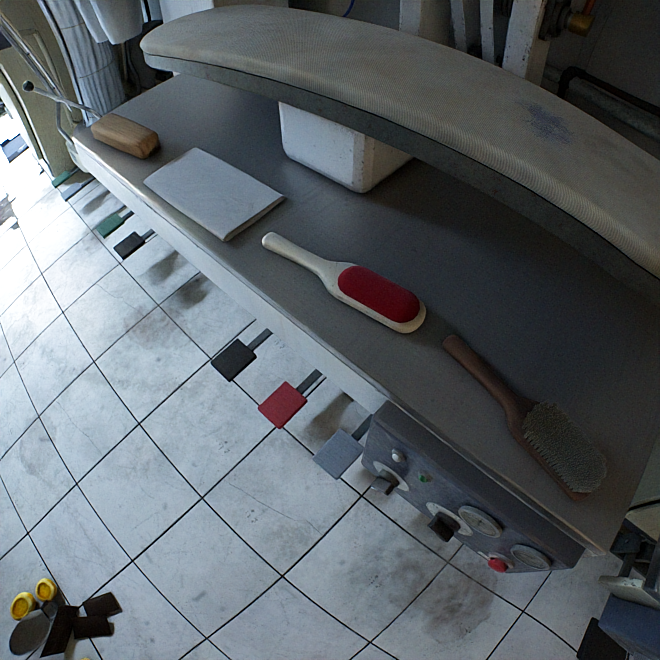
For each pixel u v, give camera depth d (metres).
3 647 0.825
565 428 0.378
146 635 0.861
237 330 1.441
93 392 1.316
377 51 0.509
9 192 2.083
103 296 1.545
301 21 0.615
